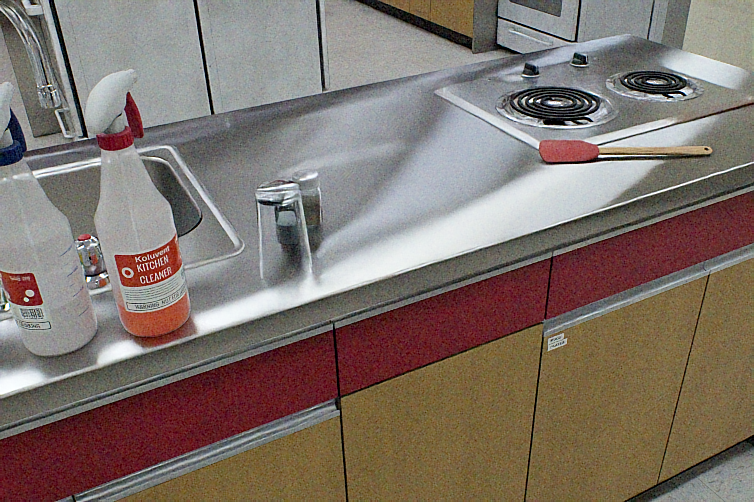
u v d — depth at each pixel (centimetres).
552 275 115.7
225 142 138.2
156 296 84.0
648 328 135.4
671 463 165.0
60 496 91.3
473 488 132.8
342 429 109.8
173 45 326.8
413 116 146.7
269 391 99.3
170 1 317.7
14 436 84.4
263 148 135.2
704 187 119.8
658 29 459.1
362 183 121.1
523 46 473.4
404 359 108.8
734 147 128.7
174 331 87.9
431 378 113.6
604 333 129.6
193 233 108.1
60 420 86.3
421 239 104.7
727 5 237.7
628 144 131.3
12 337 87.9
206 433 97.6
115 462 92.8
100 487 95.5
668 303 134.6
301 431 105.7
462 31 500.3
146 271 82.0
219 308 91.7
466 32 496.3
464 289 107.8
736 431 173.1
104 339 87.0
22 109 429.8
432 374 113.2
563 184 118.4
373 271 97.9
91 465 91.3
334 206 114.4
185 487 100.3
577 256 116.4
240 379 96.0
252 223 110.5
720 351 151.9
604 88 153.5
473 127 140.7
